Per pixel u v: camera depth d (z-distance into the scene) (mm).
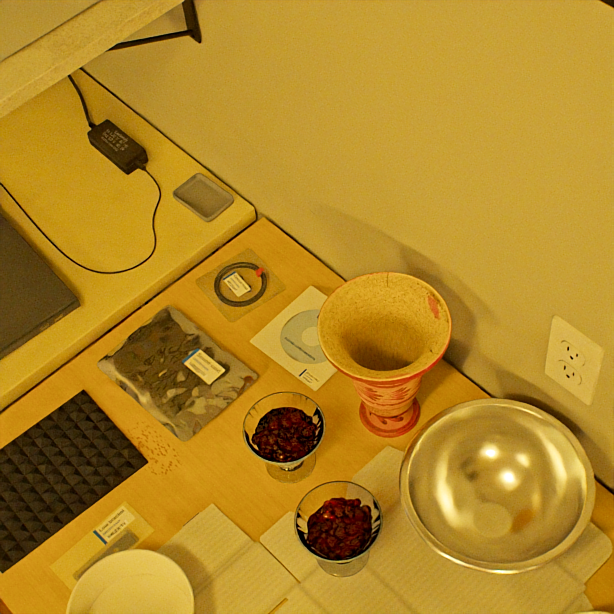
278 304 1641
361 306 1407
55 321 1647
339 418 1519
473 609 1345
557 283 1247
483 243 1315
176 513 1458
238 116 1617
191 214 1759
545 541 1356
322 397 1541
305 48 1360
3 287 1670
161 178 1810
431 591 1363
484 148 1199
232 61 1528
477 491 1428
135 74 1818
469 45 1114
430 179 1320
